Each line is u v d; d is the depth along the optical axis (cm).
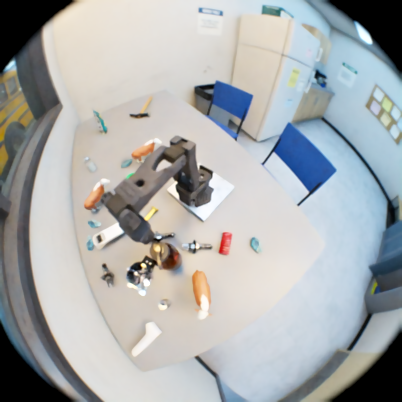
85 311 25.7
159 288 36.9
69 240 38.1
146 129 70.1
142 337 28.6
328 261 107.0
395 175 115.0
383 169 149.2
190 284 38.0
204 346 28.6
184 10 48.6
